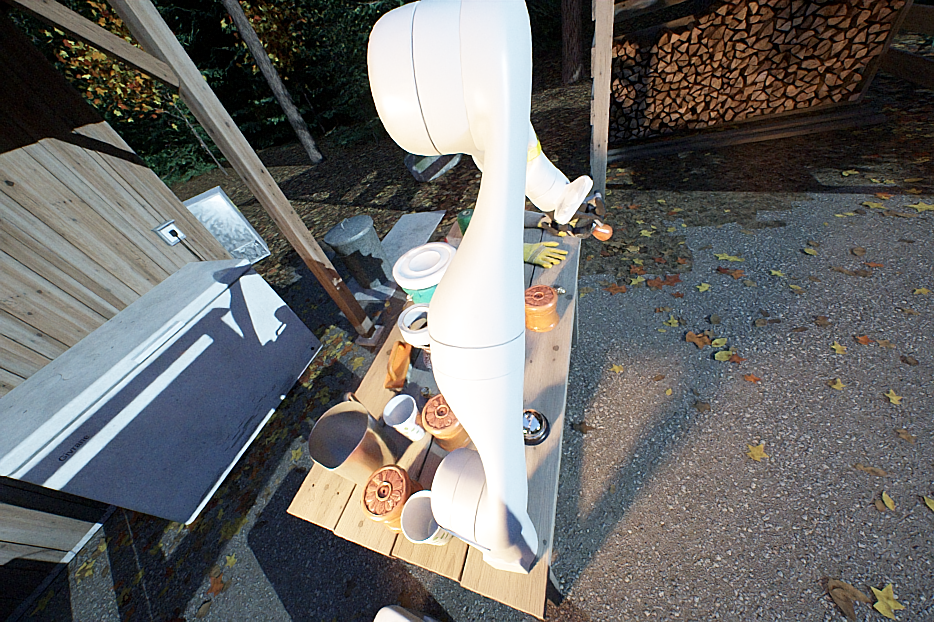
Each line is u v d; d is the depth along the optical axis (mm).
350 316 2132
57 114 1601
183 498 1573
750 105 2980
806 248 1825
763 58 2757
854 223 1862
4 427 1224
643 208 2546
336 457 717
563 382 767
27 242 1521
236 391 1791
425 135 221
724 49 2824
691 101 3116
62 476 1210
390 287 2716
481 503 332
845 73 2715
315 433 672
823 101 2835
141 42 1146
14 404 1333
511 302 251
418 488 662
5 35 1448
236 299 1775
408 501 562
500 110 193
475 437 290
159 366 1470
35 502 1578
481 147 232
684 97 3125
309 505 722
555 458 650
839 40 2558
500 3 178
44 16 920
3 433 1196
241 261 1799
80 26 982
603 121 2008
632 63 3037
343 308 2083
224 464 1745
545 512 588
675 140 3155
